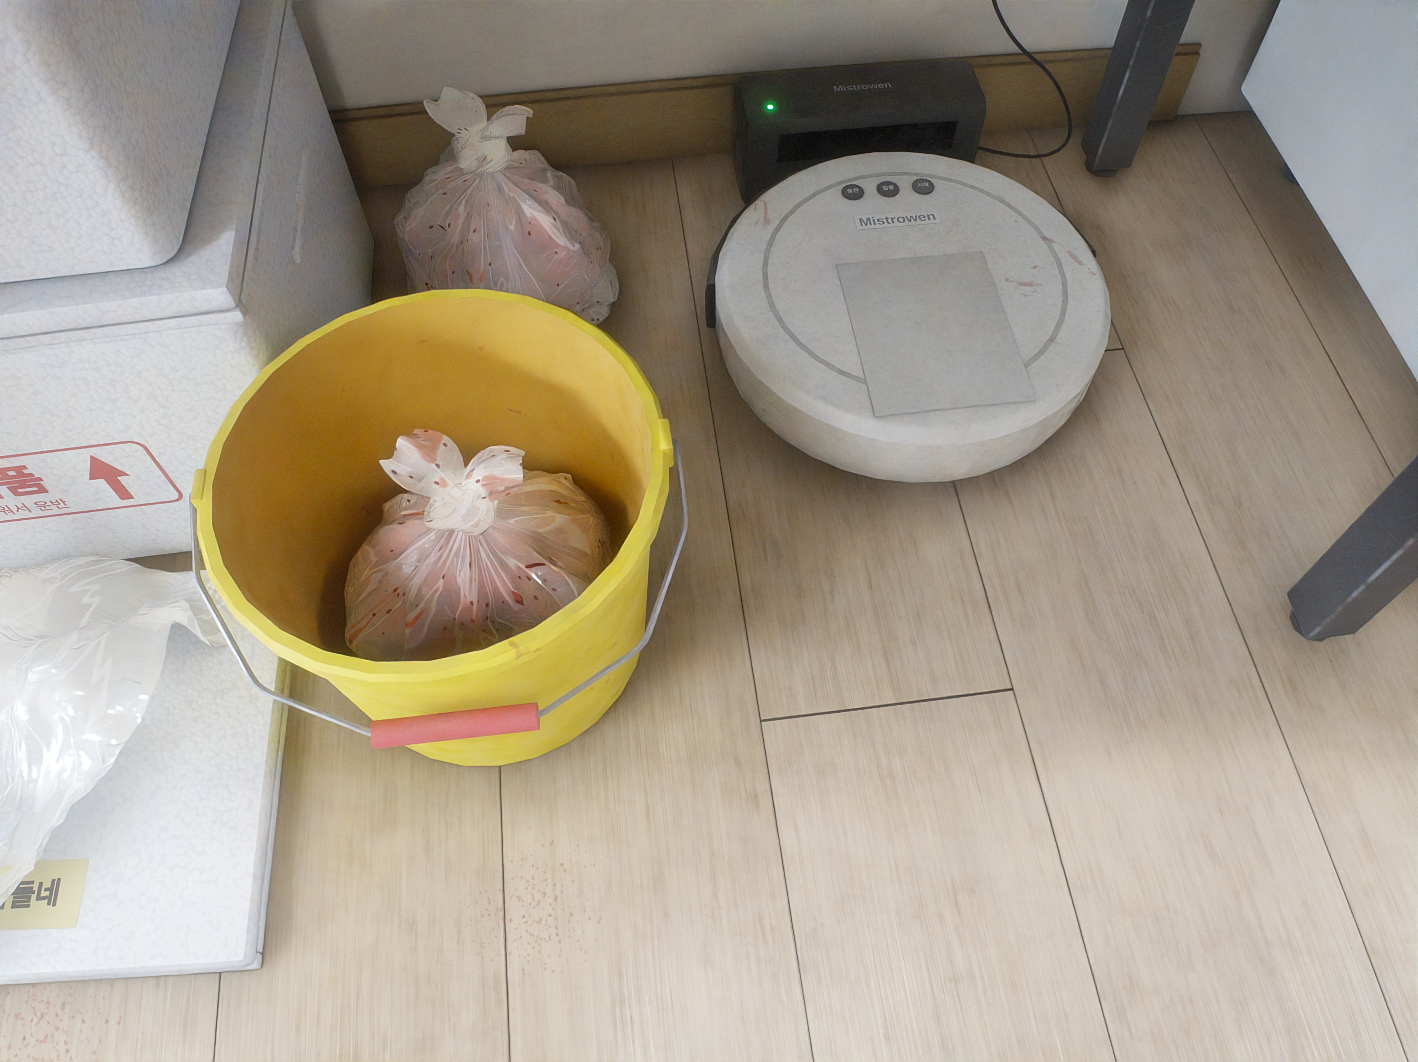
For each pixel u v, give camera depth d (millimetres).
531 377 713
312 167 790
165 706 714
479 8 889
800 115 916
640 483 683
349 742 732
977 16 954
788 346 800
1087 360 795
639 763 723
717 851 692
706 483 841
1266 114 979
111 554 794
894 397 772
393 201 1012
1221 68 1032
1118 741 729
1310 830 695
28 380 626
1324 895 672
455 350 700
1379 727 731
